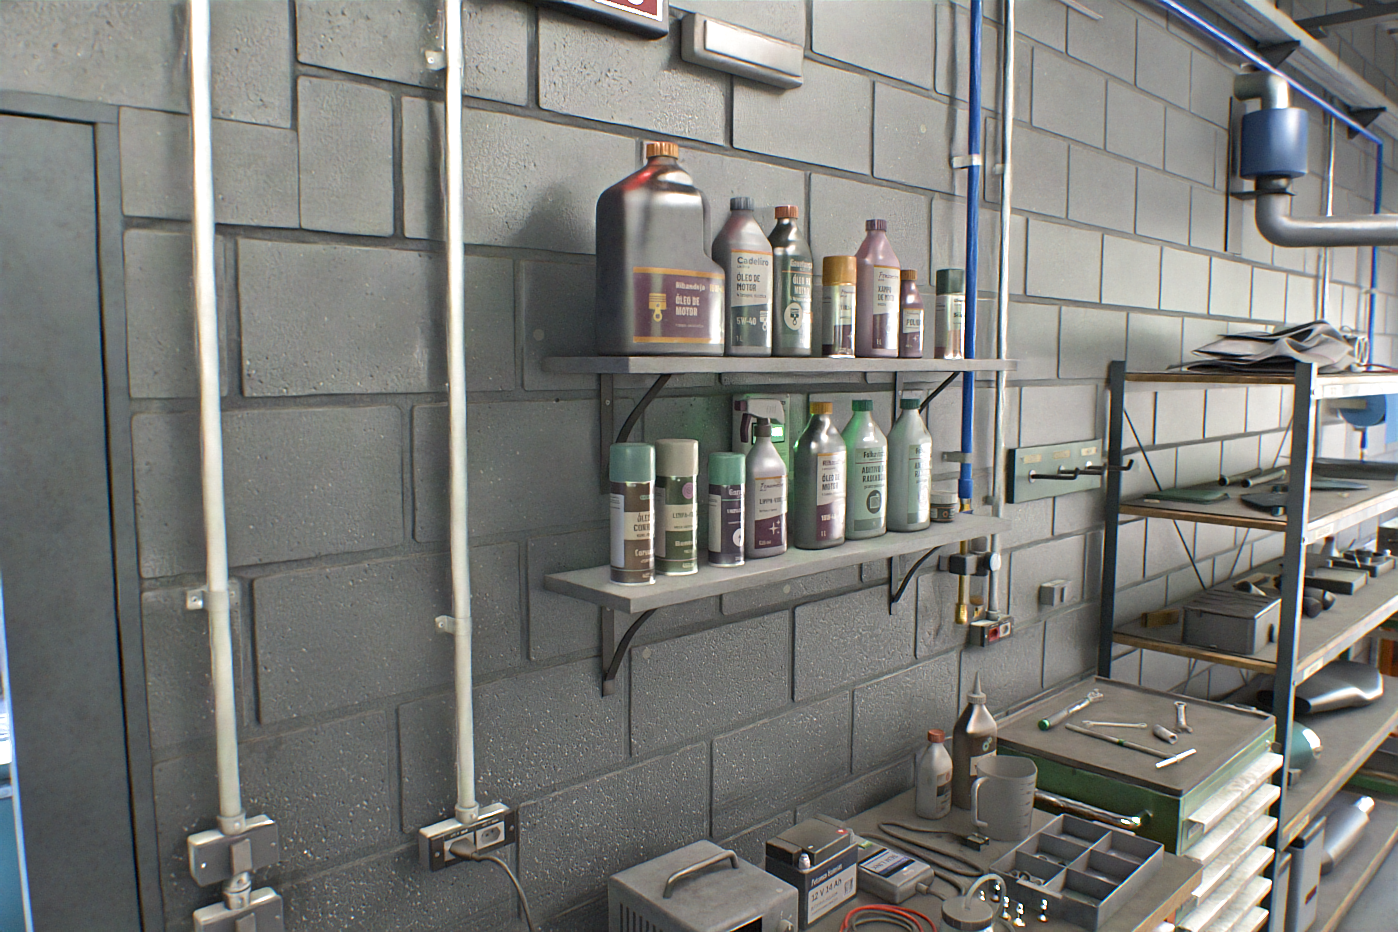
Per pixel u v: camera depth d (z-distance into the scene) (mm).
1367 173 4480
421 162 1322
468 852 1365
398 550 1347
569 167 1484
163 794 1157
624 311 1383
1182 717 2430
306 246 1227
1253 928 2331
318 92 1220
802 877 1643
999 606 2440
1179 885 1783
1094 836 1937
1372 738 3179
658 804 1707
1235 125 3270
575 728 1572
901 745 2197
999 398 2318
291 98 1201
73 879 1094
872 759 2127
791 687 1929
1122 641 2771
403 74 1295
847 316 1725
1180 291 3063
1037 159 2409
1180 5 2796
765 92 1754
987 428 2339
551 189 1466
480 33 1367
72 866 1092
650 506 1438
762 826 1897
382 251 1295
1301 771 2821
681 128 1627
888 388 2069
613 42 1520
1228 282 3337
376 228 1286
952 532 1899
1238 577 3518
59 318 1048
